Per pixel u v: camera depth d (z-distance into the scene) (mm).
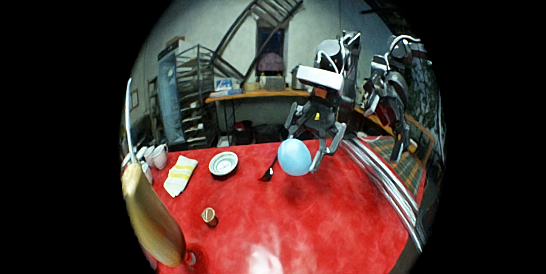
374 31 1704
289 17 1506
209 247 137
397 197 182
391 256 88
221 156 333
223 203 223
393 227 144
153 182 187
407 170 309
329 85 160
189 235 137
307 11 1467
